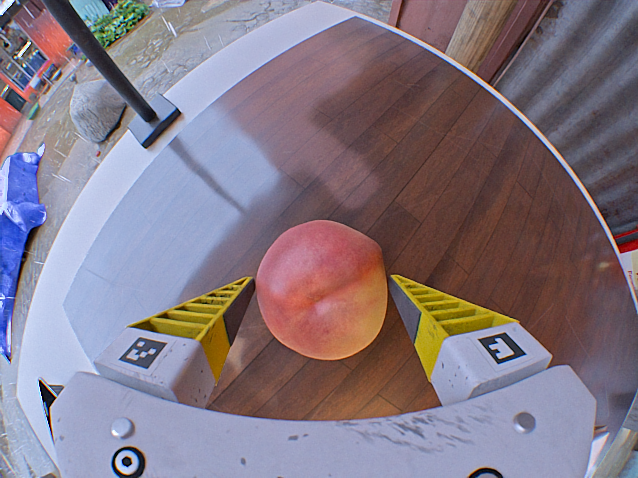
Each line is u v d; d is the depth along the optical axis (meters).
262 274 0.122
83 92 0.935
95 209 0.203
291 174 0.202
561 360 0.157
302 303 0.111
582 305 0.168
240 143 0.211
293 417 0.160
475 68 0.375
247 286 0.121
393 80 0.227
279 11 1.610
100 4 1.510
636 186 0.185
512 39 0.301
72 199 1.229
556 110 0.293
